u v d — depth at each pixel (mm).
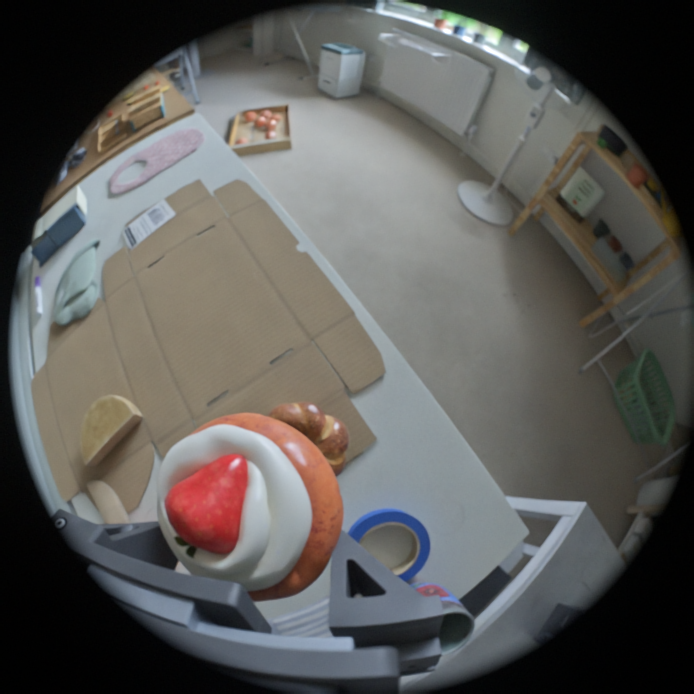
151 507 336
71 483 311
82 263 426
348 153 1654
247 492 81
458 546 370
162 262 461
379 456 405
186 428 382
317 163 1592
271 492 83
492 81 1226
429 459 410
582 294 1523
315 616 308
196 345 422
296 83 2027
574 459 1180
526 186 1608
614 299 1146
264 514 77
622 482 1155
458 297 1379
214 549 68
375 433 415
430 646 60
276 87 1978
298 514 81
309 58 2212
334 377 431
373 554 358
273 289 465
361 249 1404
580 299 1506
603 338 1441
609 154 814
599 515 1085
